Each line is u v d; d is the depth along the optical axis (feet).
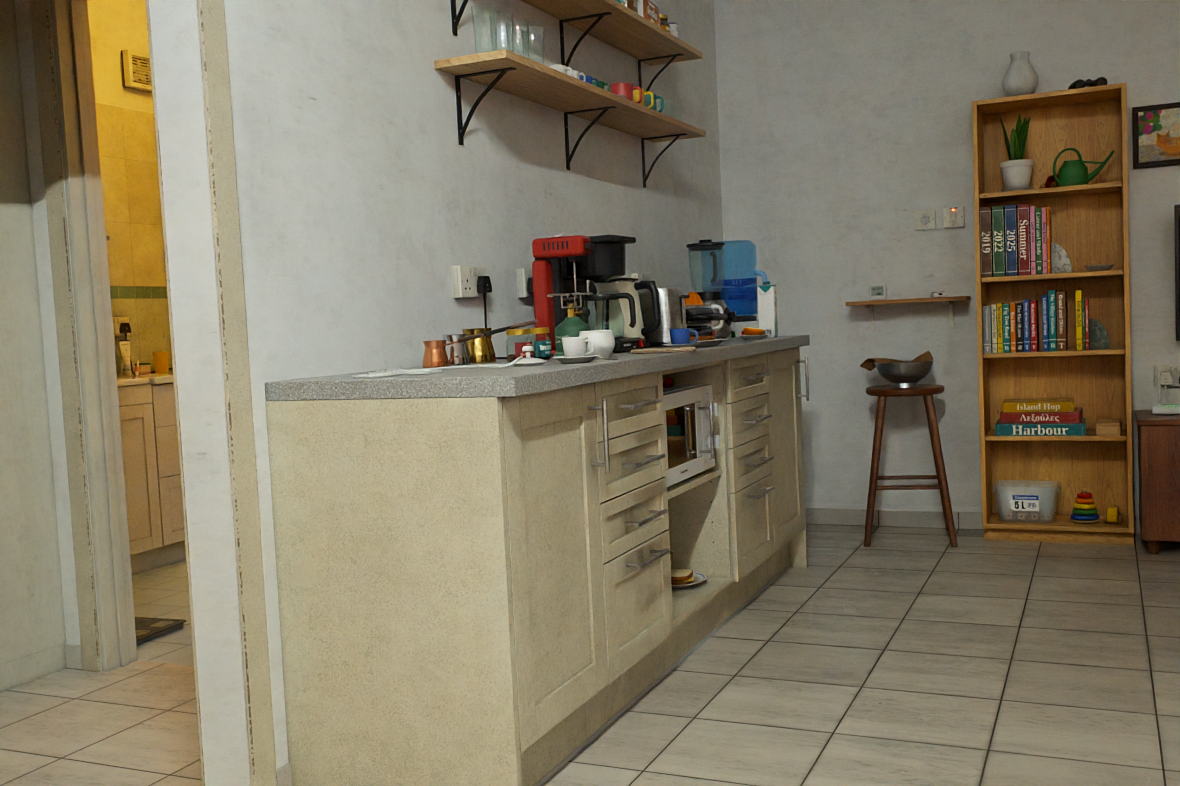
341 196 8.775
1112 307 15.379
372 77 9.178
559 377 7.693
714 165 17.261
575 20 12.358
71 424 11.295
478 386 7.214
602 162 13.382
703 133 14.509
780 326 17.333
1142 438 14.123
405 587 7.564
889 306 16.644
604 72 13.482
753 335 13.016
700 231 16.608
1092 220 15.396
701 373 11.690
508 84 10.820
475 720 7.420
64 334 11.237
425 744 7.596
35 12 11.051
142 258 18.038
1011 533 15.475
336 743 7.903
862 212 16.697
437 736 7.552
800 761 8.300
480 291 10.452
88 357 11.267
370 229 9.114
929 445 16.566
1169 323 15.174
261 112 7.958
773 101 17.108
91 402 11.291
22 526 11.164
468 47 10.584
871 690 9.752
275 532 7.979
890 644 11.041
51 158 11.120
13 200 11.137
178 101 7.525
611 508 8.795
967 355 16.252
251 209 7.846
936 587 13.158
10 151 11.118
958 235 16.175
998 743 8.469
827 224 16.920
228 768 7.805
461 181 10.424
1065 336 14.925
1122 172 14.497
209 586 7.748
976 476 16.332
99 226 11.420
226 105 7.586
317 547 7.838
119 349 17.587
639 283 11.468
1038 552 14.716
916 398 16.589
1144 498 14.167
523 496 7.470
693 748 8.642
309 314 8.396
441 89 10.136
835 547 15.596
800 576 14.007
